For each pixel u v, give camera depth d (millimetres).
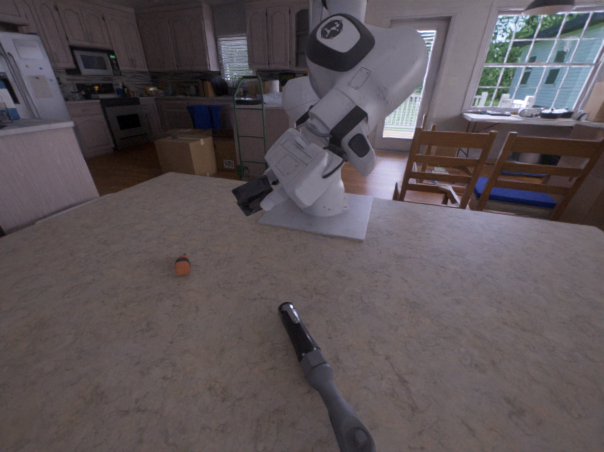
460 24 3722
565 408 336
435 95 4219
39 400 343
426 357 402
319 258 631
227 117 5008
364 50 342
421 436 311
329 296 518
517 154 4226
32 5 3561
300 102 670
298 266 603
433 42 3999
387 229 758
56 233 732
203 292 527
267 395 352
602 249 667
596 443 302
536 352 408
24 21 3319
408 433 313
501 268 597
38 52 3364
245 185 387
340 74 359
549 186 1421
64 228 757
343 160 311
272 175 439
